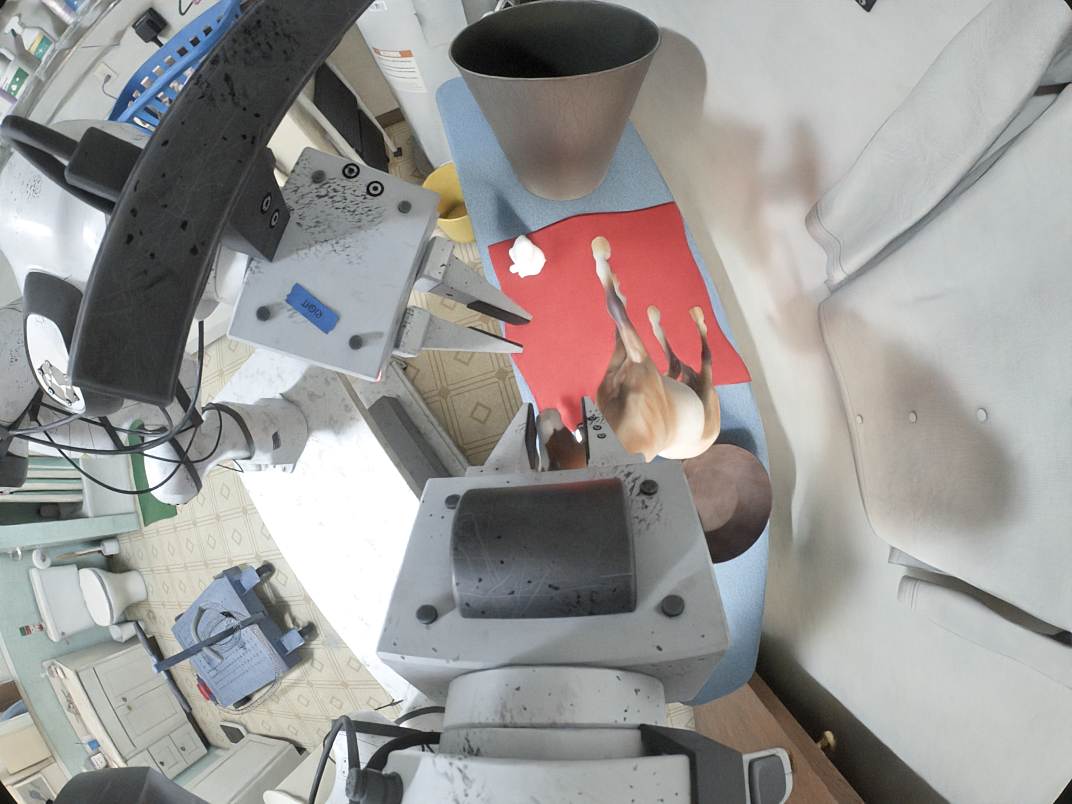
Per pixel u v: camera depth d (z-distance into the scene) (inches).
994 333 5.95
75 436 11.27
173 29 22.10
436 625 3.72
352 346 6.25
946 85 4.02
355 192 6.03
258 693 55.44
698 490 22.71
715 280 28.85
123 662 42.53
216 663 49.77
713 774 2.00
